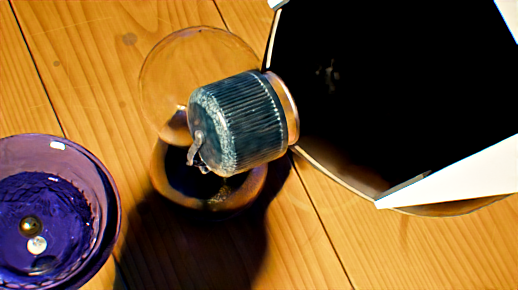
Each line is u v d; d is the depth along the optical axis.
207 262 0.953
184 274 0.950
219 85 0.600
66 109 1.004
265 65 0.621
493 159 0.551
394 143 0.600
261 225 0.965
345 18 0.597
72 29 1.032
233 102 0.593
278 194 0.974
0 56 1.022
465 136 0.607
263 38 1.027
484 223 0.964
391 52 0.594
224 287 0.946
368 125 0.596
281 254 0.955
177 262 0.954
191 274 0.950
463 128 0.606
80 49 1.025
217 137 0.592
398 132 0.598
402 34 0.596
